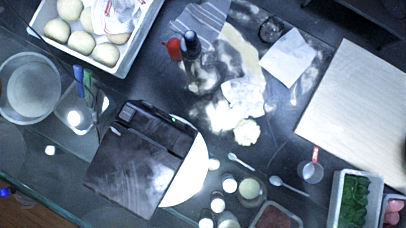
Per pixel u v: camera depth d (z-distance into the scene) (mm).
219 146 759
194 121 763
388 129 739
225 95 749
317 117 742
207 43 763
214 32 772
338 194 686
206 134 761
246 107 737
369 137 738
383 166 734
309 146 757
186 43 511
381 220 682
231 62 771
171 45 677
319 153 756
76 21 767
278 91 766
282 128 760
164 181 334
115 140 334
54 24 719
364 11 1439
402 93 744
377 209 683
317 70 768
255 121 762
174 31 776
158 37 776
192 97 766
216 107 764
